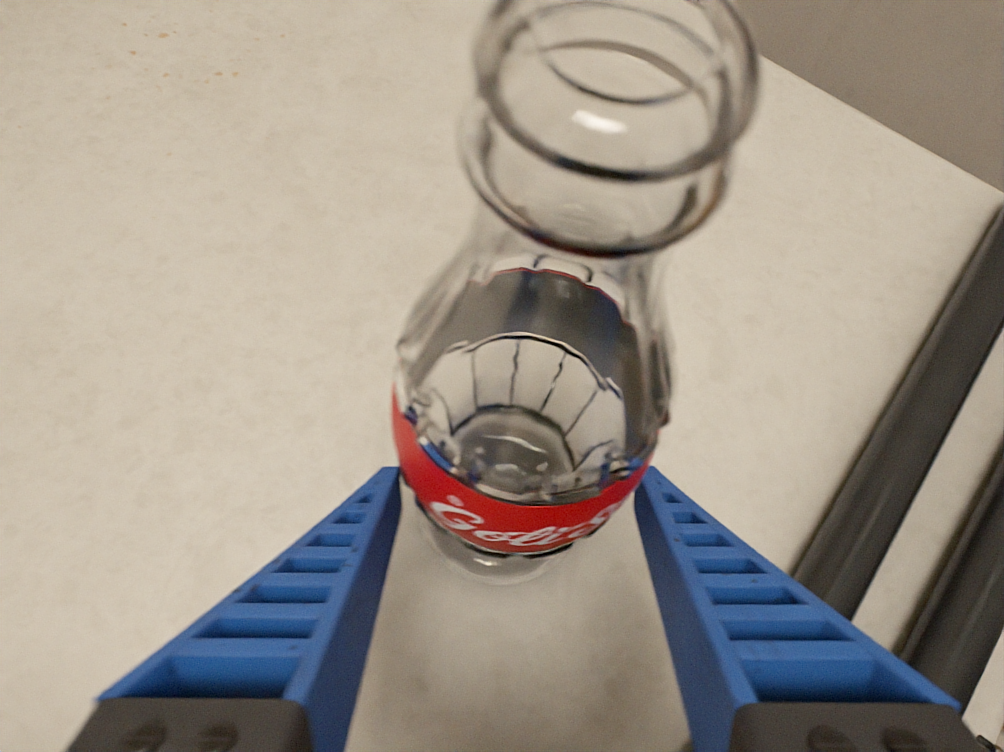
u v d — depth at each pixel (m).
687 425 0.224
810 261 0.253
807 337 0.240
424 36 0.290
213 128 0.264
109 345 0.224
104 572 0.196
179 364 0.223
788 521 0.212
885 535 0.194
